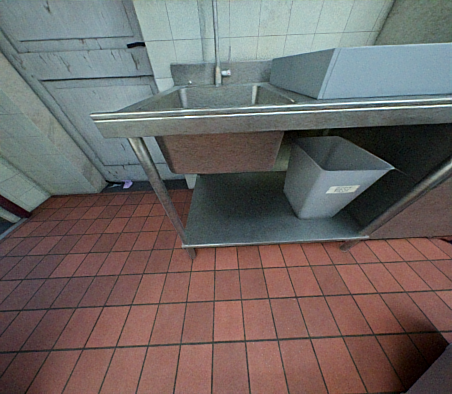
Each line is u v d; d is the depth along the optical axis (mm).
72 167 1197
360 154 700
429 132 534
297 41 722
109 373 565
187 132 312
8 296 775
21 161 1142
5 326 682
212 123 300
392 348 590
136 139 354
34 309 728
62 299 757
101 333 653
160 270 850
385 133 678
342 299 717
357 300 712
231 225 845
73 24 775
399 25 607
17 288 803
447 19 480
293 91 489
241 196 1030
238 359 581
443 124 499
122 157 1349
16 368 583
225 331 644
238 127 308
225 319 675
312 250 910
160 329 656
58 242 1015
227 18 662
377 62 322
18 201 1184
